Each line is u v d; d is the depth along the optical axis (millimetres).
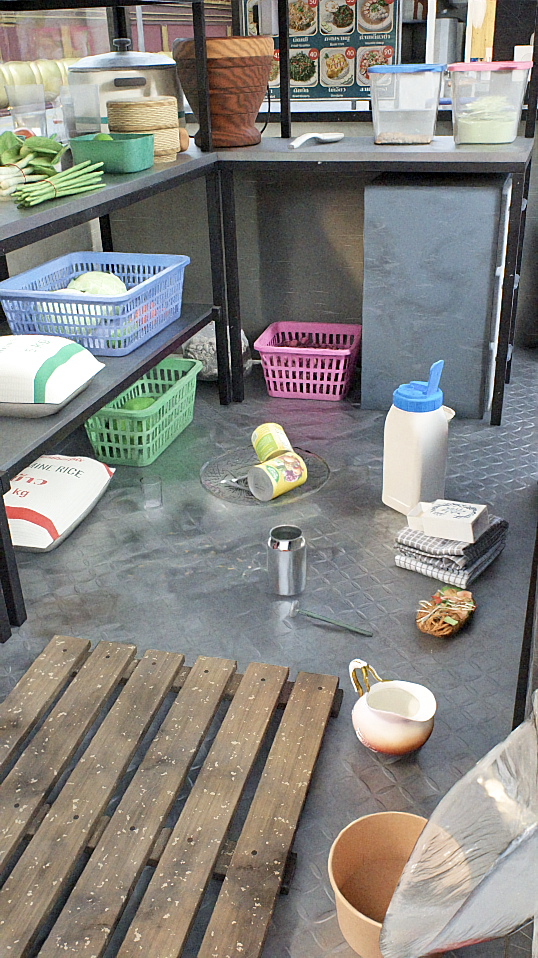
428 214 1985
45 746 1165
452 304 2060
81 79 2095
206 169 1988
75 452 2073
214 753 1144
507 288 1976
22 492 1688
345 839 970
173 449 2070
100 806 1071
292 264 2426
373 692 1184
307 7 2392
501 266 2082
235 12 2461
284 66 2173
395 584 1533
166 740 1168
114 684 1282
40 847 1019
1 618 1401
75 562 1633
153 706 1228
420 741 1132
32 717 1216
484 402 2151
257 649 1383
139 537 1708
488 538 1545
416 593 1506
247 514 1776
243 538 1691
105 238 2552
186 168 1884
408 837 996
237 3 2448
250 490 1842
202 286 2540
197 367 2136
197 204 2433
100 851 1011
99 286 2004
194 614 1473
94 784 1103
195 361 2177
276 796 1075
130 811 1062
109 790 1093
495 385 2086
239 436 2125
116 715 1214
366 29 2372
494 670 1318
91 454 2060
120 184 1618
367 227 2040
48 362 1562
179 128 1993
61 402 1627
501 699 1261
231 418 2227
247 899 948
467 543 1502
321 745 1165
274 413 2247
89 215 1520
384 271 2075
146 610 1488
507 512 1747
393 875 994
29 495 1679
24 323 1873
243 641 1402
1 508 1366
